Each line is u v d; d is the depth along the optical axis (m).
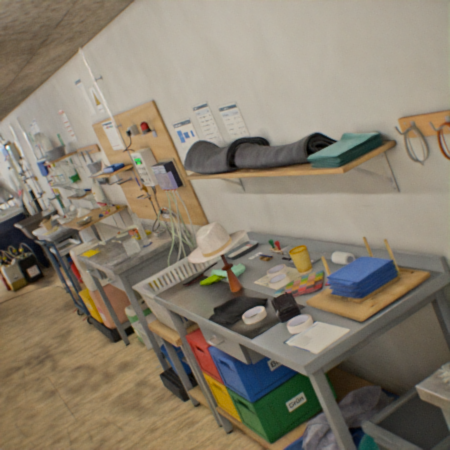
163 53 3.724
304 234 3.278
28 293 9.595
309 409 3.234
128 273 4.669
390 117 2.308
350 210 2.812
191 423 4.065
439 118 2.077
